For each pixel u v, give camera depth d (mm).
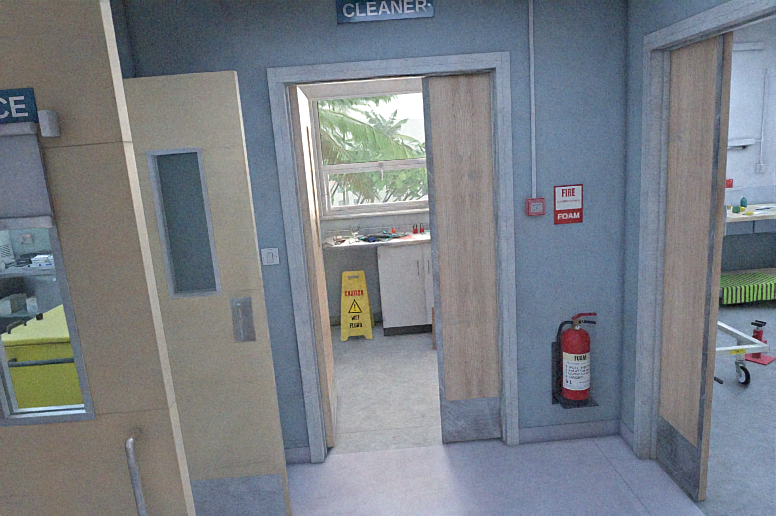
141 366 1179
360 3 2480
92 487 1235
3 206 1079
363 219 5107
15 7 1019
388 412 3470
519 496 2550
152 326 1161
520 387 2922
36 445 1208
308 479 2811
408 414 3424
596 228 2754
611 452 2845
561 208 2721
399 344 4666
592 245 2772
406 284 4745
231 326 2285
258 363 2325
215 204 2176
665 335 2574
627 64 2586
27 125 1031
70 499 1239
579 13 2534
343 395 3762
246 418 2376
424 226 5126
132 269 1133
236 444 2400
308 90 4801
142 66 2507
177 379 2325
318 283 2968
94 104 1061
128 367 1178
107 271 1132
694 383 2359
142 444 1217
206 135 2119
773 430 2924
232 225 2197
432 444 3057
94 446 1214
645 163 2472
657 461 2735
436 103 2666
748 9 1730
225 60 2516
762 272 5166
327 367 3093
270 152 2612
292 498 2662
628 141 2641
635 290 2692
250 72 2532
